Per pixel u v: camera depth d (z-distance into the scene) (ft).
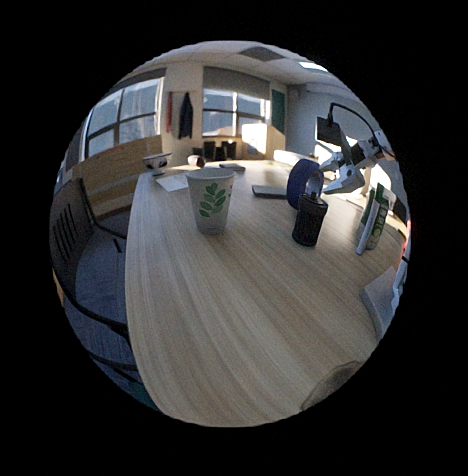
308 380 0.245
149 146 5.184
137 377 1.427
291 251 0.742
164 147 6.419
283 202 1.282
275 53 2.747
